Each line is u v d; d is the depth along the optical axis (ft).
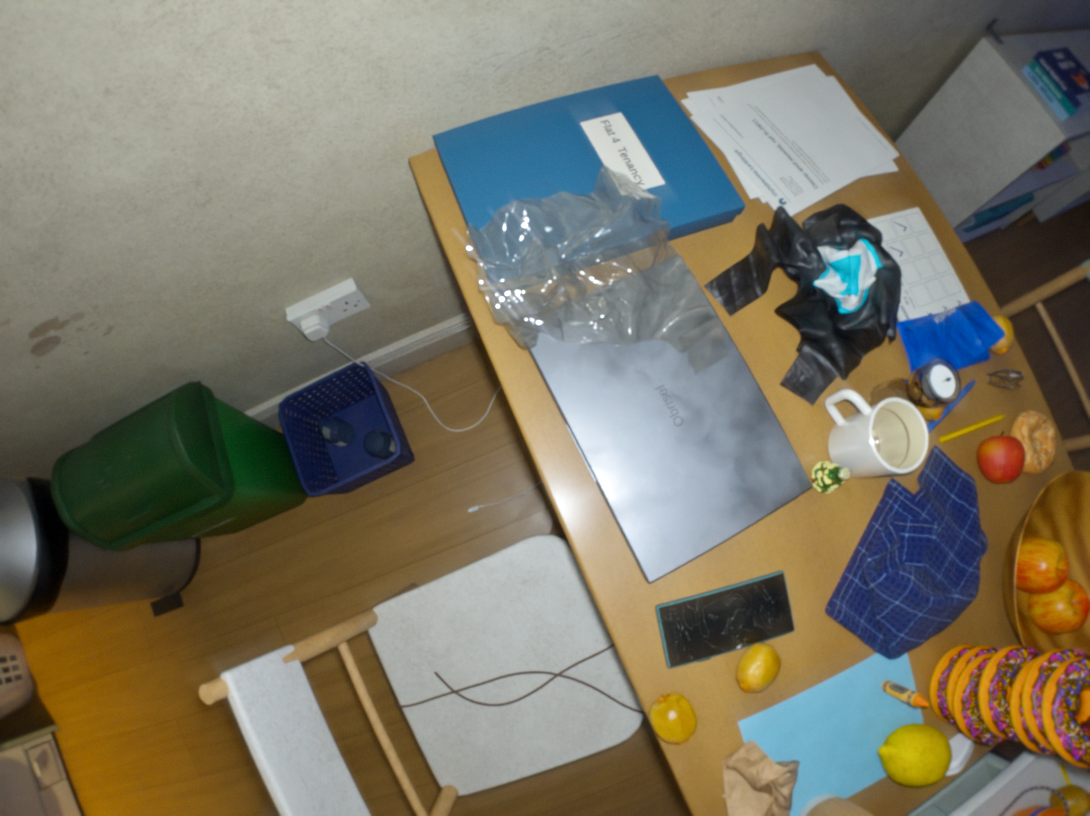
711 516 1.711
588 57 1.993
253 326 2.852
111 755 3.598
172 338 2.531
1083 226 4.900
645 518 1.712
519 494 4.195
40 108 1.067
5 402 2.123
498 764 2.417
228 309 2.576
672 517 1.712
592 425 1.783
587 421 1.786
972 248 4.757
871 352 1.921
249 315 2.730
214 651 3.885
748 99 2.197
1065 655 1.094
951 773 1.413
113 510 2.512
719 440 1.768
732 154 2.114
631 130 1.979
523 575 2.649
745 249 2.020
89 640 3.858
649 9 1.815
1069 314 4.593
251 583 4.030
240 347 2.986
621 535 1.775
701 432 1.775
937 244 2.019
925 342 1.846
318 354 3.580
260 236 2.193
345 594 4.022
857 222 1.933
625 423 1.784
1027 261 4.741
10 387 2.053
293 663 1.765
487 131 1.981
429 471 4.250
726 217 1.947
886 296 1.637
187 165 1.608
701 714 1.628
